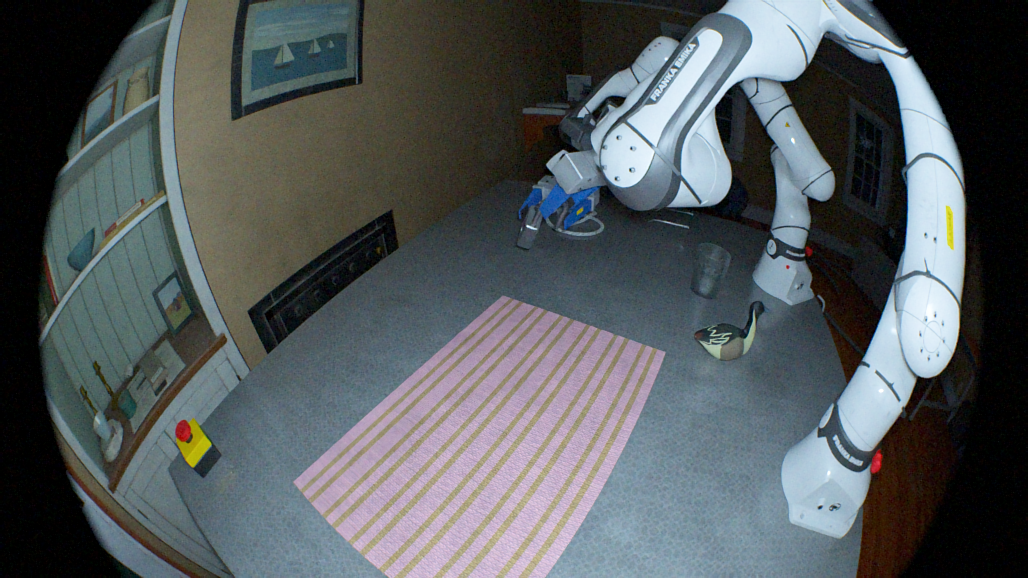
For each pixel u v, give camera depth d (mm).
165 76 247
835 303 2053
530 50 1998
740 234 999
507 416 483
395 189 1270
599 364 558
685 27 2450
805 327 603
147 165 464
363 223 1160
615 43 2963
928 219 83
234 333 735
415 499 376
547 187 810
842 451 231
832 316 1913
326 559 291
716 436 428
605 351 581
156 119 368
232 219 659
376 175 1150
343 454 421
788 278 661
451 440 450
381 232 1257
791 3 107
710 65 206
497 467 417
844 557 169
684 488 371
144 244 553
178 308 689
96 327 349
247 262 743
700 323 635
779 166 600
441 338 625
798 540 247
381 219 1246
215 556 536
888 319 201
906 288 125
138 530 229
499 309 682
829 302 2067
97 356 349
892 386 168
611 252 869
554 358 573
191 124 419
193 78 346
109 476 201
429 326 652
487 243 919
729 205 3261
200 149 483
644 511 354
